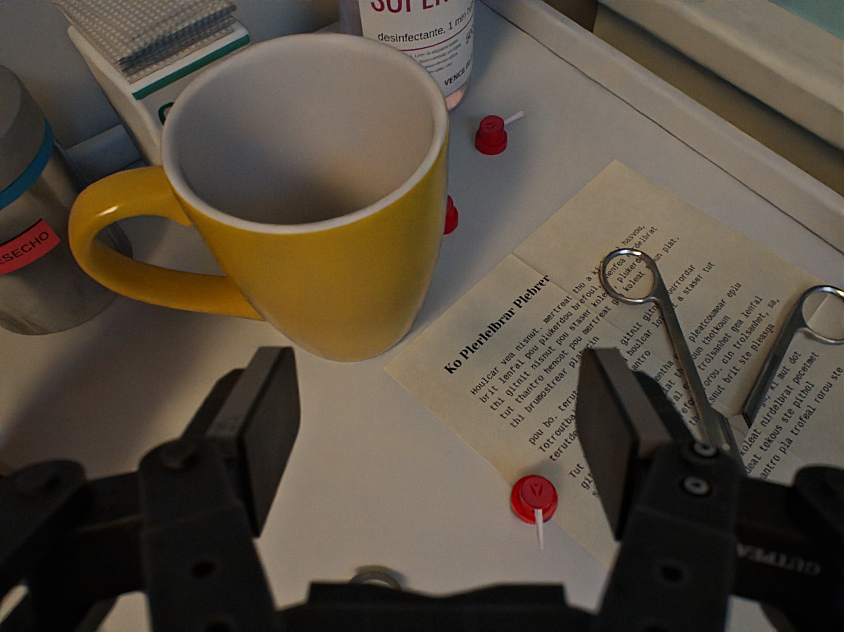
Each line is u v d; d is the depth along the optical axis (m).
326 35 0.209
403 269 0.200
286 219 0.263
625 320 0.271
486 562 0.223
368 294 0.200
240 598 0.064
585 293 0.279
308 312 0.203
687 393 0.253
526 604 0.072
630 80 0.331
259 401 0.111
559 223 0.301
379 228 0.175
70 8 0.229
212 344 0.273
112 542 0.090
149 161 0.283
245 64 0.208
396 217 0.176
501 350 0.266
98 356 0.272
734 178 0.313
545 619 0.069
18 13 0.275
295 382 0.138
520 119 0.340
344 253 0.177
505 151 0.328
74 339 0.277
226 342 0.273
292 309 0.203
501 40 0.376
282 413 0.126
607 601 0.064
